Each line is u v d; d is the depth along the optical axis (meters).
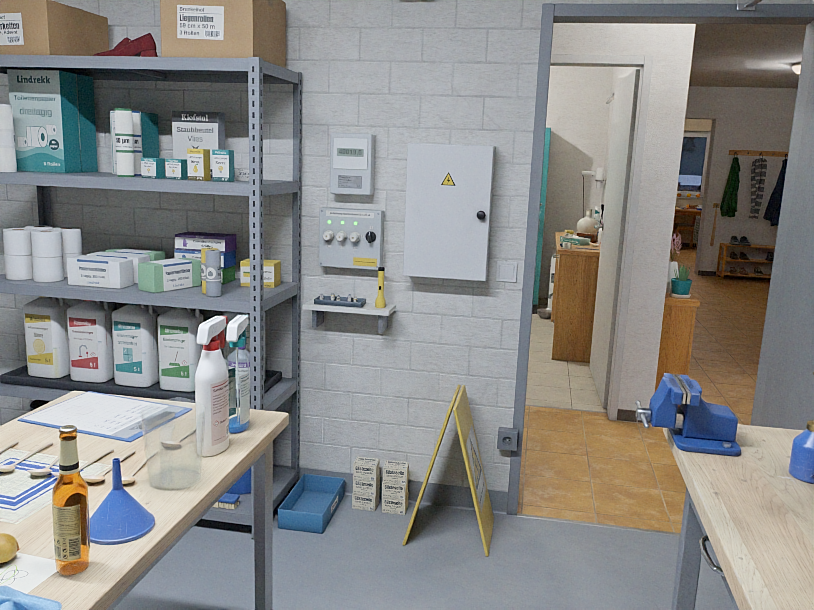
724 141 9.680
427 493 3.148
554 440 3.929
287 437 3.221
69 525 1.069
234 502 2.831
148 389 2.901
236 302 2.635
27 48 2.643
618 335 4.162
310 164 2.962
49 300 2.958
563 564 2.724
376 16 2.800
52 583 1.070
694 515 1.673
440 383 3.040
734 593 1.074
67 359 3.023
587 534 2.951
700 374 5.282
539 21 2.694
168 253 3.156
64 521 1.066
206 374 1.492
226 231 3.086
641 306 4.118
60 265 2.874
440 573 2.635
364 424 3.140
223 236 2.913
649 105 3.905
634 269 4.086
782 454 1.530
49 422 1.671
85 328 2.909
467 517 3.052
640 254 4.064
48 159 2.856
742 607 1.031
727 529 1.204
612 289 4.382
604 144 7.177
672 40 3.823
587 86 7.102
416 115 2.844
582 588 2.576
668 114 3.897
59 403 1.795
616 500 3.257
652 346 4.150
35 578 1.080
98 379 2.949
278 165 2.987
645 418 1.568
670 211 3.990
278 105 2.939
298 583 2.540
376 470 3.038
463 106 2.804
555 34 3.924
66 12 2.698
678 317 4.277
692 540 1.685
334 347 3.097
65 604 1.022
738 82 9.004
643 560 2.773
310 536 2.854
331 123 2.913
